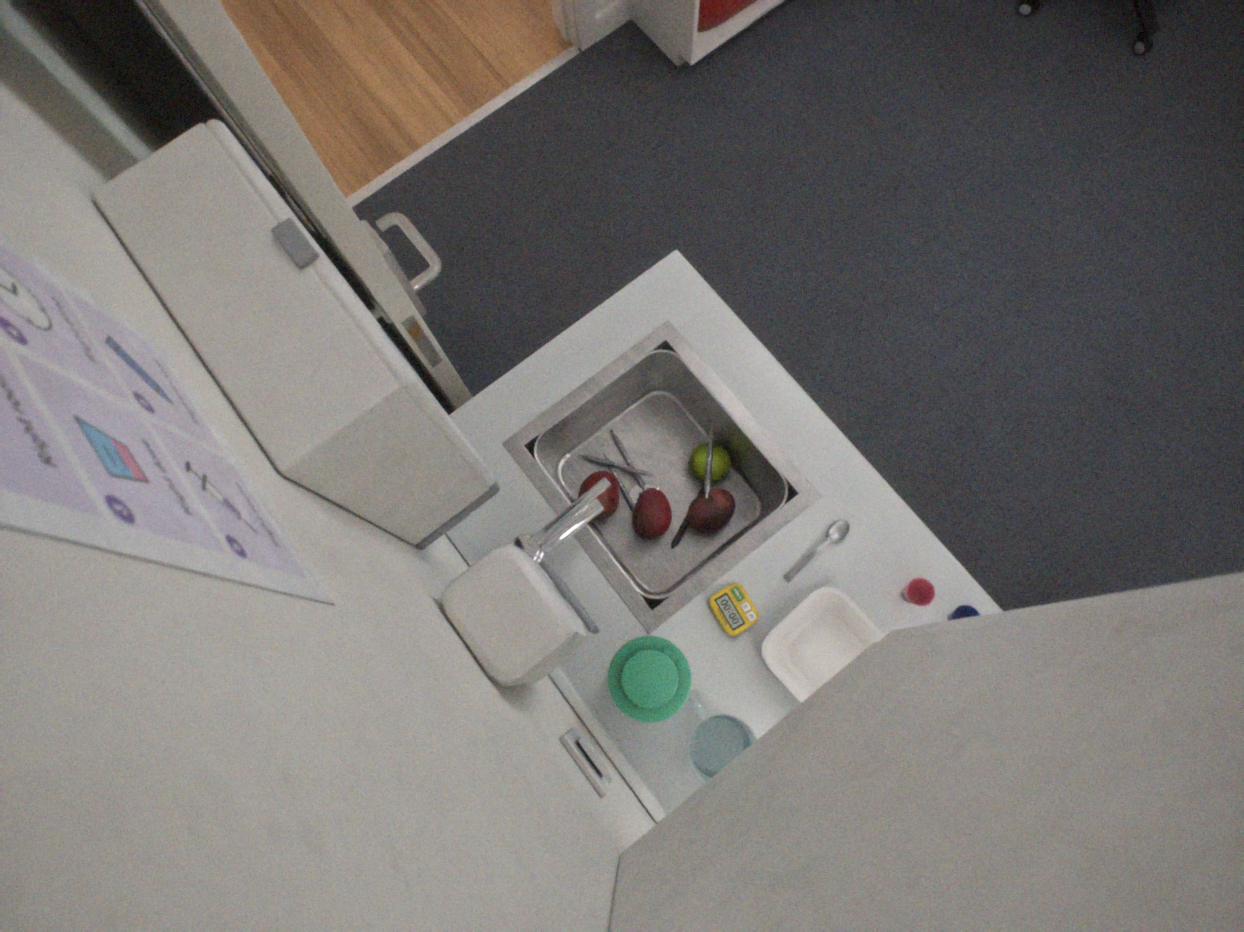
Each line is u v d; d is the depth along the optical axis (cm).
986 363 224.5
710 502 133.6
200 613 29.6
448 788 41.4
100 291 46.3
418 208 244.5
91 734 19.8
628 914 49.6
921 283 231.3
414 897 29.5
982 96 245.9
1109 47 248.3
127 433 35.0
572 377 132.7
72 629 22.0
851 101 247.4
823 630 120.5
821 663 119.4
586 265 237.3
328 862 25.7
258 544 40.5
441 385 146.1
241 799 23.7
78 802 17.9
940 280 231.3
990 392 222.3
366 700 39.4
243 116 75.0
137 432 36.1
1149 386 220.8
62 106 77.1
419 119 252.4
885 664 61.1
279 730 28.9
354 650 43.1
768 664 116.1
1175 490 213.4
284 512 49.3
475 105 252.8
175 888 18.7
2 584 20.6
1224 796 19.2
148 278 58.2
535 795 57.7
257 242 58.5
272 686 30.9
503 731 62.8
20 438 26.3
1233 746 20.7
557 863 50.5
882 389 223.9
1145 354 223.1
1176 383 220.7
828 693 67.2
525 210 242.7
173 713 23.6
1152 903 17.7
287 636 35.8
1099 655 32.5
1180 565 208.5
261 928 20.5
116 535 27.7
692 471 138.8
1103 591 207.7
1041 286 229.5
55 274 40.9
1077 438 218.0
